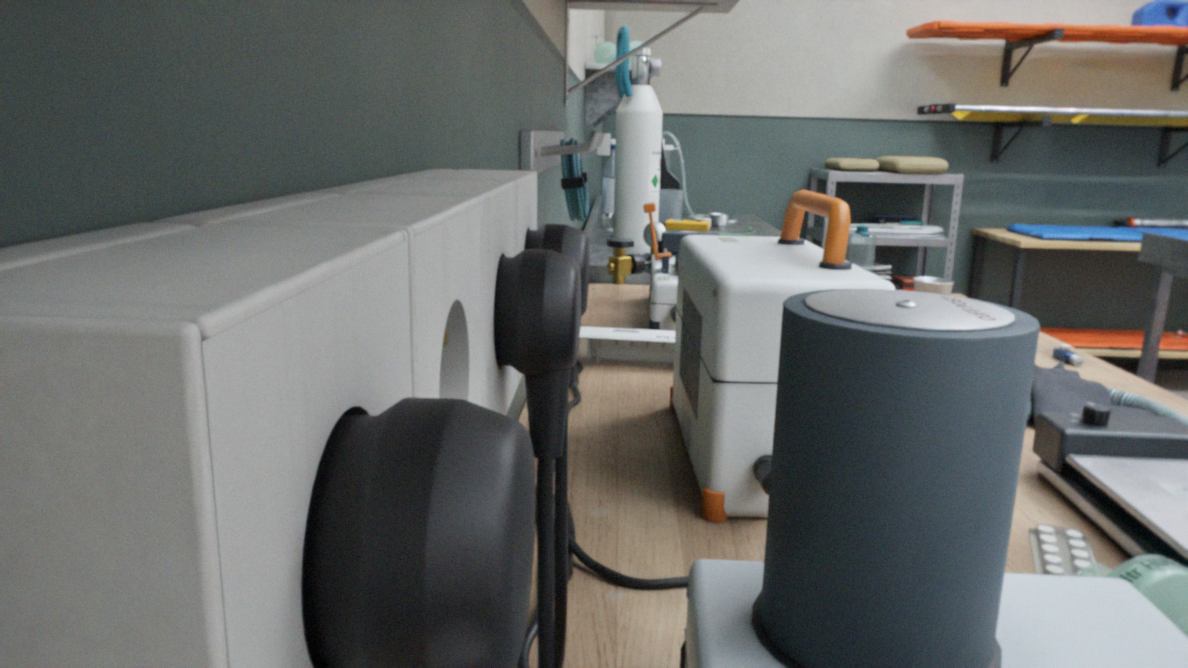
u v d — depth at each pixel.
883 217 4.275
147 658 0.084
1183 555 0.505
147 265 0.108
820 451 0.296
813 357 0.294
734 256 0.665
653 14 4.216
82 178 0.141
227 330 0.084
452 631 0.107
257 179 0.210
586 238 0.361
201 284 0.096
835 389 0.289
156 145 0.164
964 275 4.492
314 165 0.249
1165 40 3.924
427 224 0.172
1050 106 4.295
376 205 0.200
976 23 3.783
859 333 0.280
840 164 4.000
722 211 4.430
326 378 0.114
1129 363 4.590
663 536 0.574
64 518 0.081
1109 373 1.019
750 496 0.594
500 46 0.623
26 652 0.084
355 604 0.106
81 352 0.077
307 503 0.108
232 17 0.194
